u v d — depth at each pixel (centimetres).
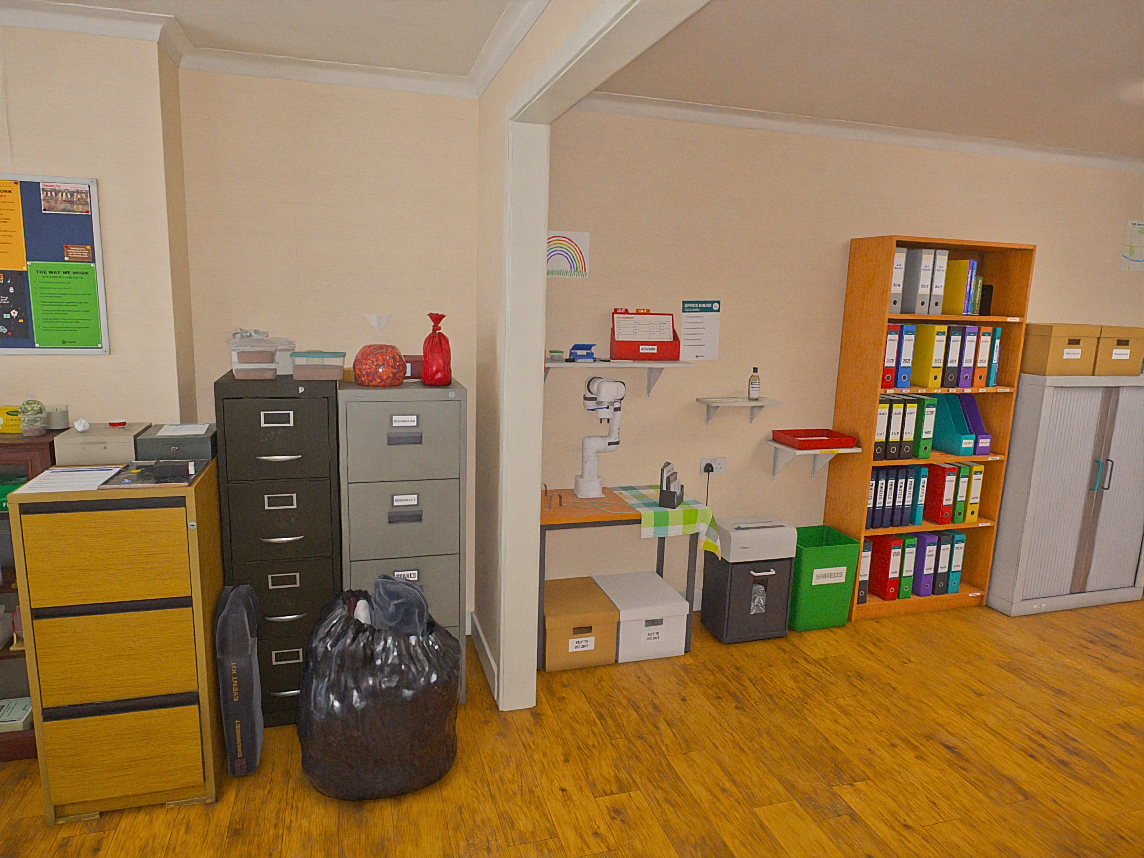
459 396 276.1
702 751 273.6
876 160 378.7
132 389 268.4
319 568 273.9
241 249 301.3
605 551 375.1
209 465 245.2
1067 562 407.3
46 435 247.7
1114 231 433.8
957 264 375.9
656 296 357.6
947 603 406.6
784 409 390.2
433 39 262.4
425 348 279.2
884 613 394.7
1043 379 377.0
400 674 236.1
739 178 358.7
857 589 383.7
